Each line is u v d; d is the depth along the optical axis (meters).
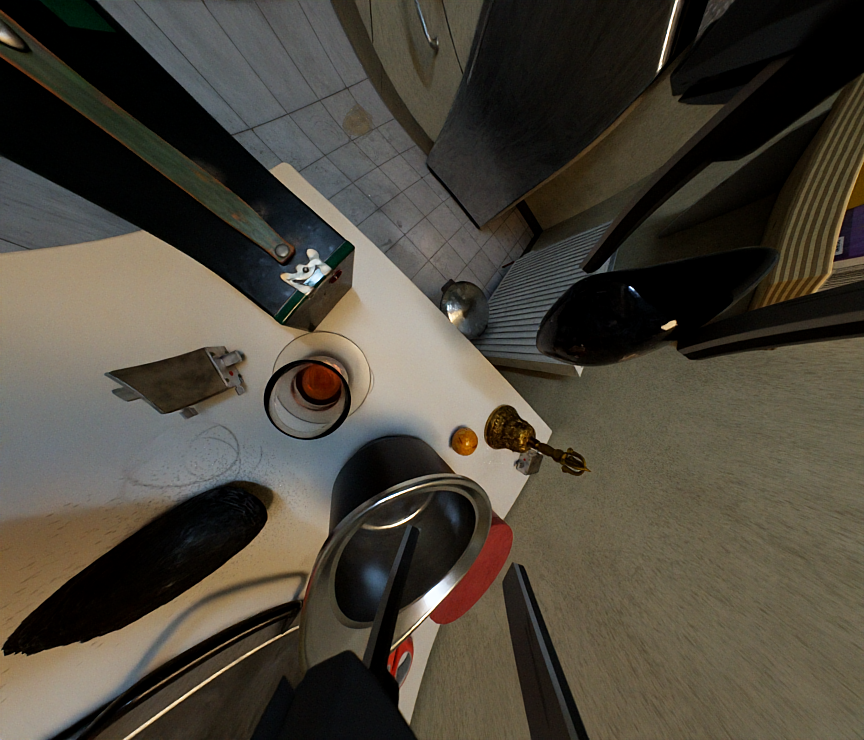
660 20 0.412
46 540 0.127
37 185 0.481
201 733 0.169
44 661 0.135
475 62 0.524
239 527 0.132
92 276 0.122
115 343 0.125
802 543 0.193
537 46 0.477
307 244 0.106
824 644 0.178
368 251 0.217
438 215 1.052
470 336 0.751
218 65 0.592
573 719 0.056
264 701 0.186
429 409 0.269
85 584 0.115
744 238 0.377
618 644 0.209
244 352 0.164
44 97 0.069
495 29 0.496
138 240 0.127
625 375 0.386
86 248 0.121
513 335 0.665
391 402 0.242
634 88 0.451
